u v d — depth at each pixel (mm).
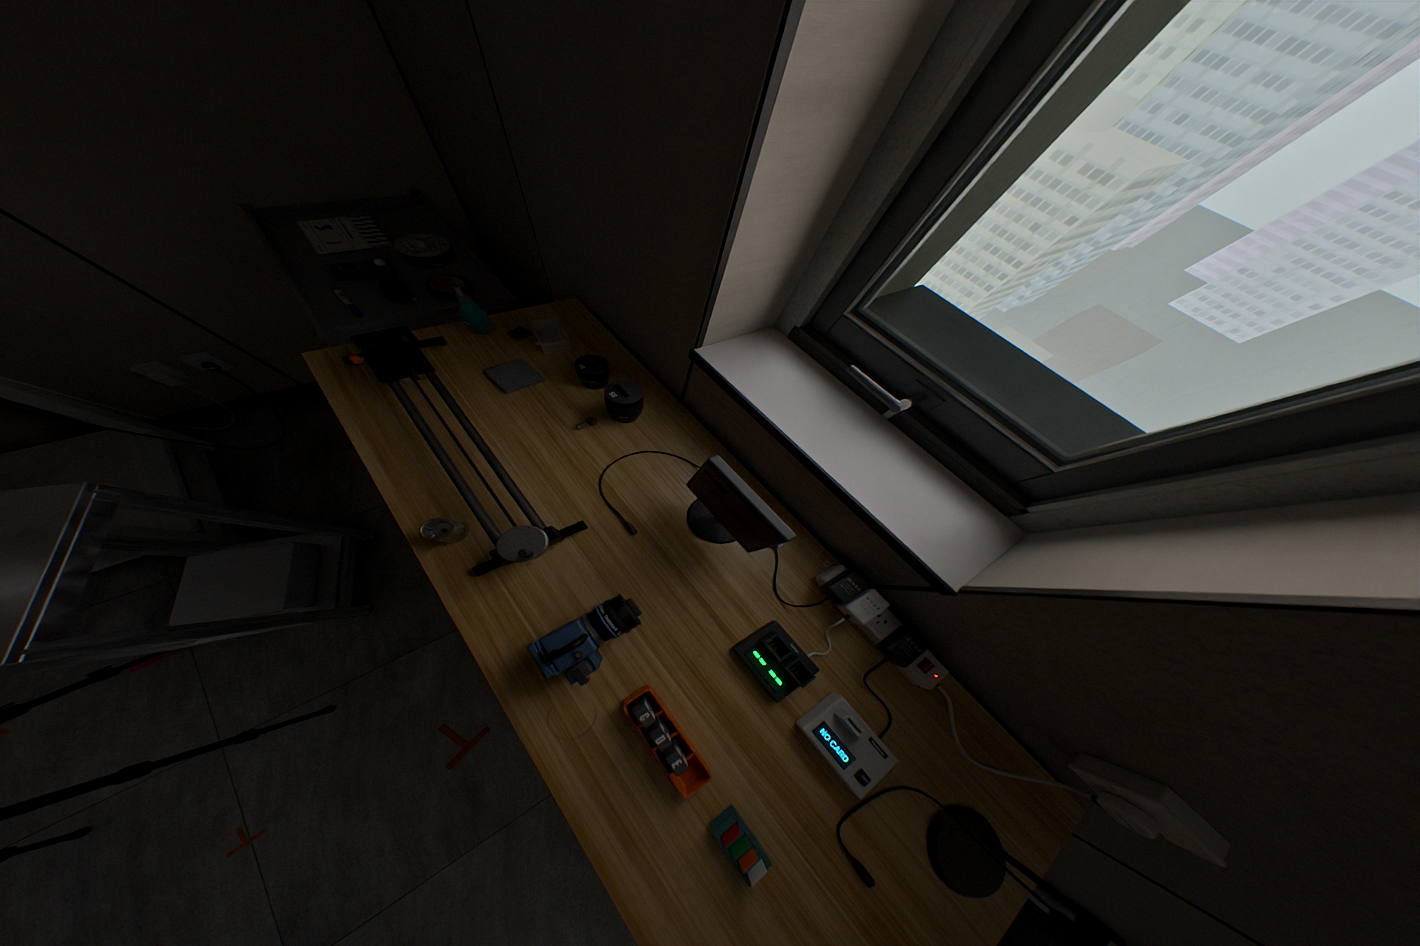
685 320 558
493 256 1296
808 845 432
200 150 842
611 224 557
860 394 586
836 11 249
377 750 1043
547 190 655
